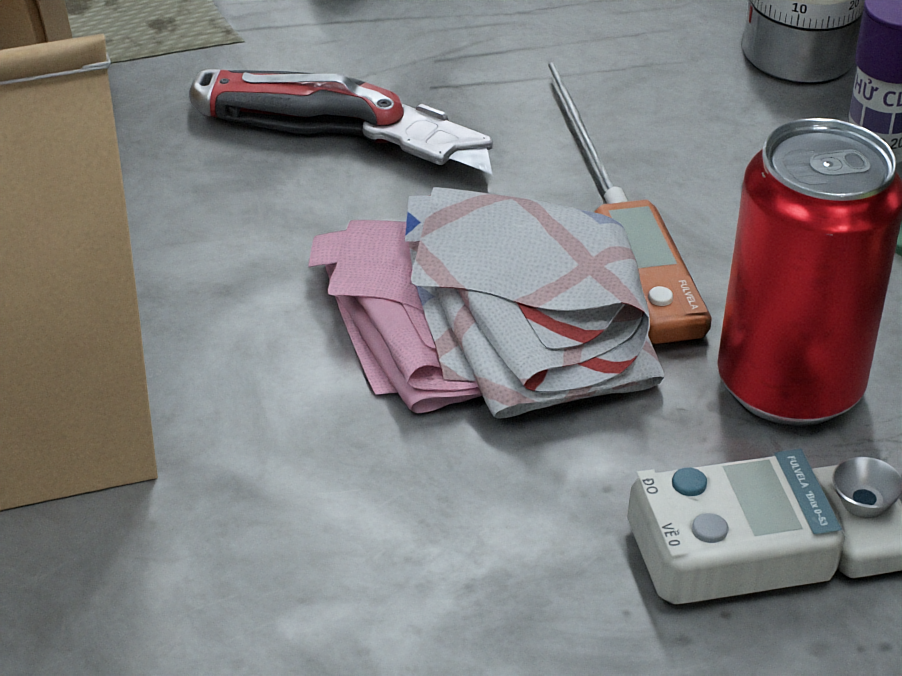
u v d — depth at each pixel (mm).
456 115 1046
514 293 883
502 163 1014
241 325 912
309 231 966
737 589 784
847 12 1055
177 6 1120
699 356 905
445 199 915
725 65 1092
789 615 787
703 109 1058
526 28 1114
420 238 901
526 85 1070
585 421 870
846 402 859
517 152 1022
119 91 1054
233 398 874
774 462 811
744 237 826
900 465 854
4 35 957
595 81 1075
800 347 832
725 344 865
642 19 1126
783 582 788
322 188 993
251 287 933
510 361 859
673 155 1025
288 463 844
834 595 795
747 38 1088
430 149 997
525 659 766
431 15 1121
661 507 789
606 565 805
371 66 1079
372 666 761
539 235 903
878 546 793
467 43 1100
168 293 927
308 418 866
